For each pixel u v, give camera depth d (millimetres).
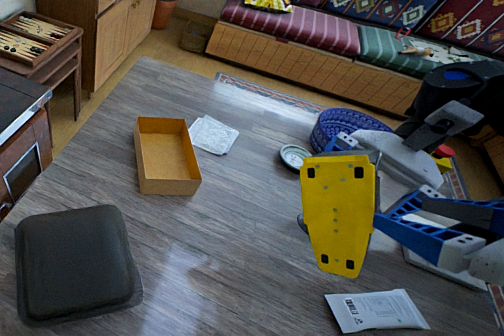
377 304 511
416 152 382
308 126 845
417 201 367
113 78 2205
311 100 2248
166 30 2768
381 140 398
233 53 2370
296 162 737
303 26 2072
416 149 376
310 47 2094
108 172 676
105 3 1505
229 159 735
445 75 358
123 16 1809
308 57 2144
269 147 775
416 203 370
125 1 1733
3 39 1332
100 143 731
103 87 2124
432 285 570
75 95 1691
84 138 738
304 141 803
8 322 468
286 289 540
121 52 2069
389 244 620
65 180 651
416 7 2030
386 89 2065
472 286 566
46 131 915
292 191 688
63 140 1760
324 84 2227
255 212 641
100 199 628
